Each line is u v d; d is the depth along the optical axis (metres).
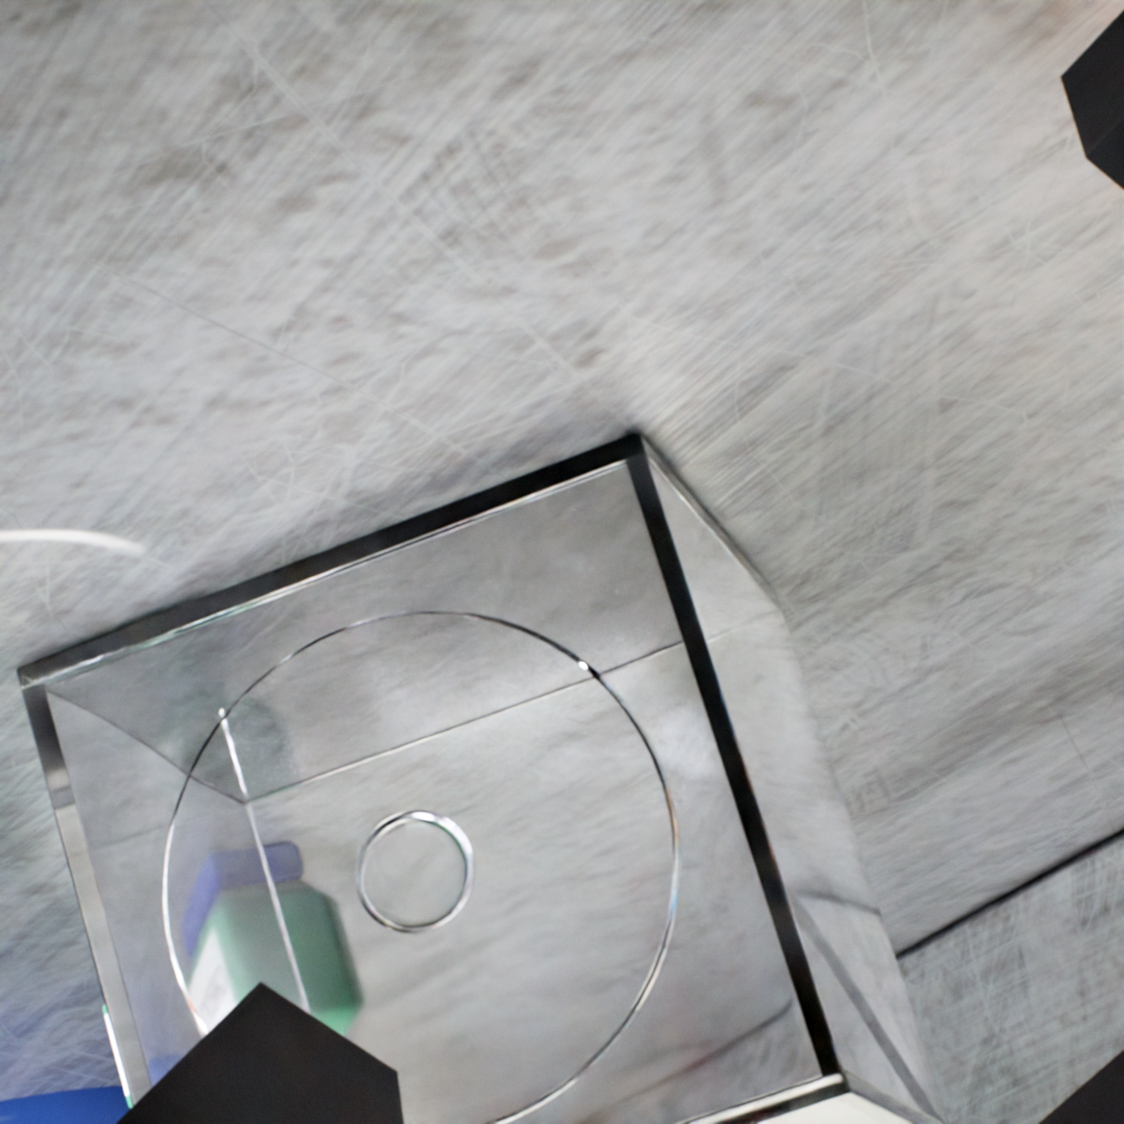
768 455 0.384
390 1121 0.191
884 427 0.386
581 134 0.290
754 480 0.390
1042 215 0.338
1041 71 0.304
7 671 0.380
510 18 0.266
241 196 0.282
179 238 0.287
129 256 0.287
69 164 0.268
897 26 0.287
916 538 0.431
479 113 0.280
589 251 0.314
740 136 0.299
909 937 0.697
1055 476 0.422
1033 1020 0.675
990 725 0.539
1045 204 0.335
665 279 0.326
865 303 0.347
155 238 0.285
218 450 0.335
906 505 0.416
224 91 0.264
